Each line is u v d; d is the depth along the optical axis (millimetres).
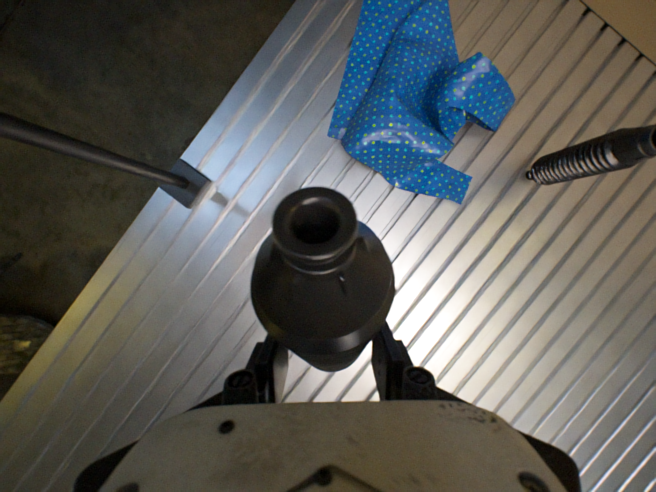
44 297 1163
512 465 58
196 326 480
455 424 68
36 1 1096
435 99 396
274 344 124
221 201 457
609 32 449
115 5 1101
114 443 478
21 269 1155
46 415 486
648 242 470
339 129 449
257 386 103
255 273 77
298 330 70
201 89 1123
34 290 1161
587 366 484
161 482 55
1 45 1104
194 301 466
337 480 54
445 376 478
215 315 467
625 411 486
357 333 78
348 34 444
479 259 473
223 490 53
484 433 65
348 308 68
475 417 70
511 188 462
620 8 423
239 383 104
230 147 452
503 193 468
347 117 447
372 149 405
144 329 467
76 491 73
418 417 69
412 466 57
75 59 1110
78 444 487
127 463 60
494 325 474
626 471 492
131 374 484
